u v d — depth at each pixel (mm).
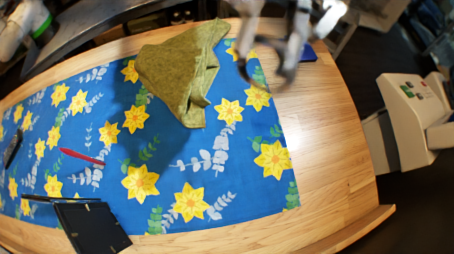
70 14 540
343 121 381
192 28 433
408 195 290
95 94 388
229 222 310
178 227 304
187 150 352
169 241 295
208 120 372
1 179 284
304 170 344
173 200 321
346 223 304
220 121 372
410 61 1809
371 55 1683
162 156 347
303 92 401
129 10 517
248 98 390
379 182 601
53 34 484
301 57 417
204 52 388
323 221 309
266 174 340
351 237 241
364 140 367
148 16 1430
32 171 313
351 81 1508
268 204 322
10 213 253
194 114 369
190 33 425
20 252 177
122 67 413
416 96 313
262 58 428
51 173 319
